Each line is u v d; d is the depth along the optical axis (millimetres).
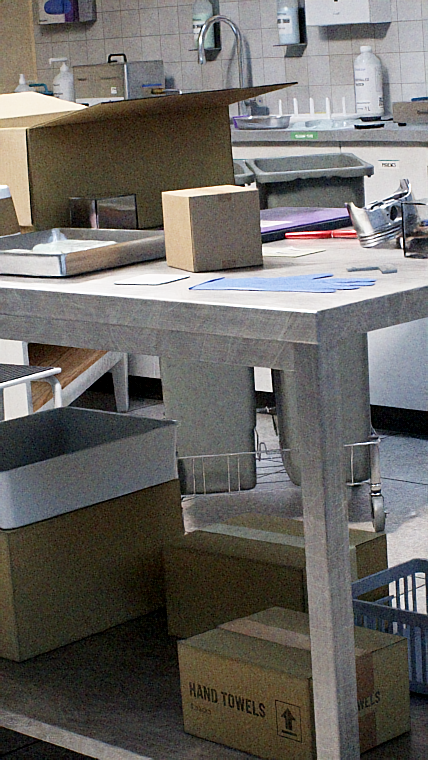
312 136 5507
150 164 3149
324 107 6262
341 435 2269
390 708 2600
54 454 3440
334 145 5495
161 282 2470
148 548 3239
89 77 6598
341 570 2291
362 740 2564
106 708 2810
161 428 3216
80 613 3132
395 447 5414
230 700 2603
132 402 6316
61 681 2941
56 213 3007
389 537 4498
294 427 4541
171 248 2624
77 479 3096
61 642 3105
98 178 3066
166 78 6759
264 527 3157
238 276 2498
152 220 3164
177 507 3286
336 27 6161
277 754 2551
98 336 2507
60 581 3094
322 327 2175
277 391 4712
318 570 2289
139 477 3203
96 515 3143
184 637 3110
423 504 4774
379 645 2587
